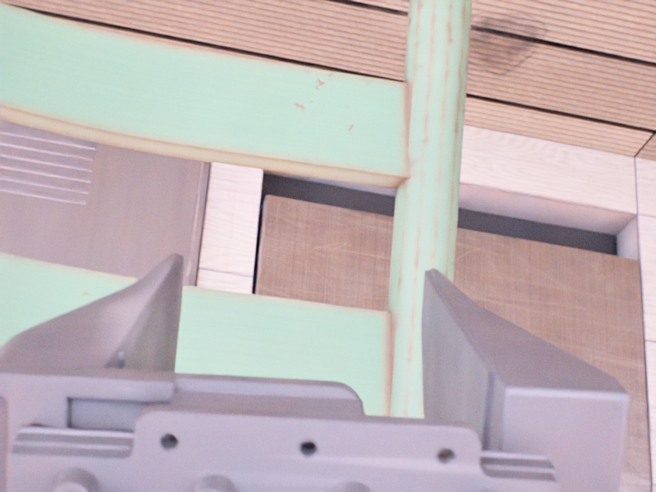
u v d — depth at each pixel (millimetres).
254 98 602
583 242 1977
